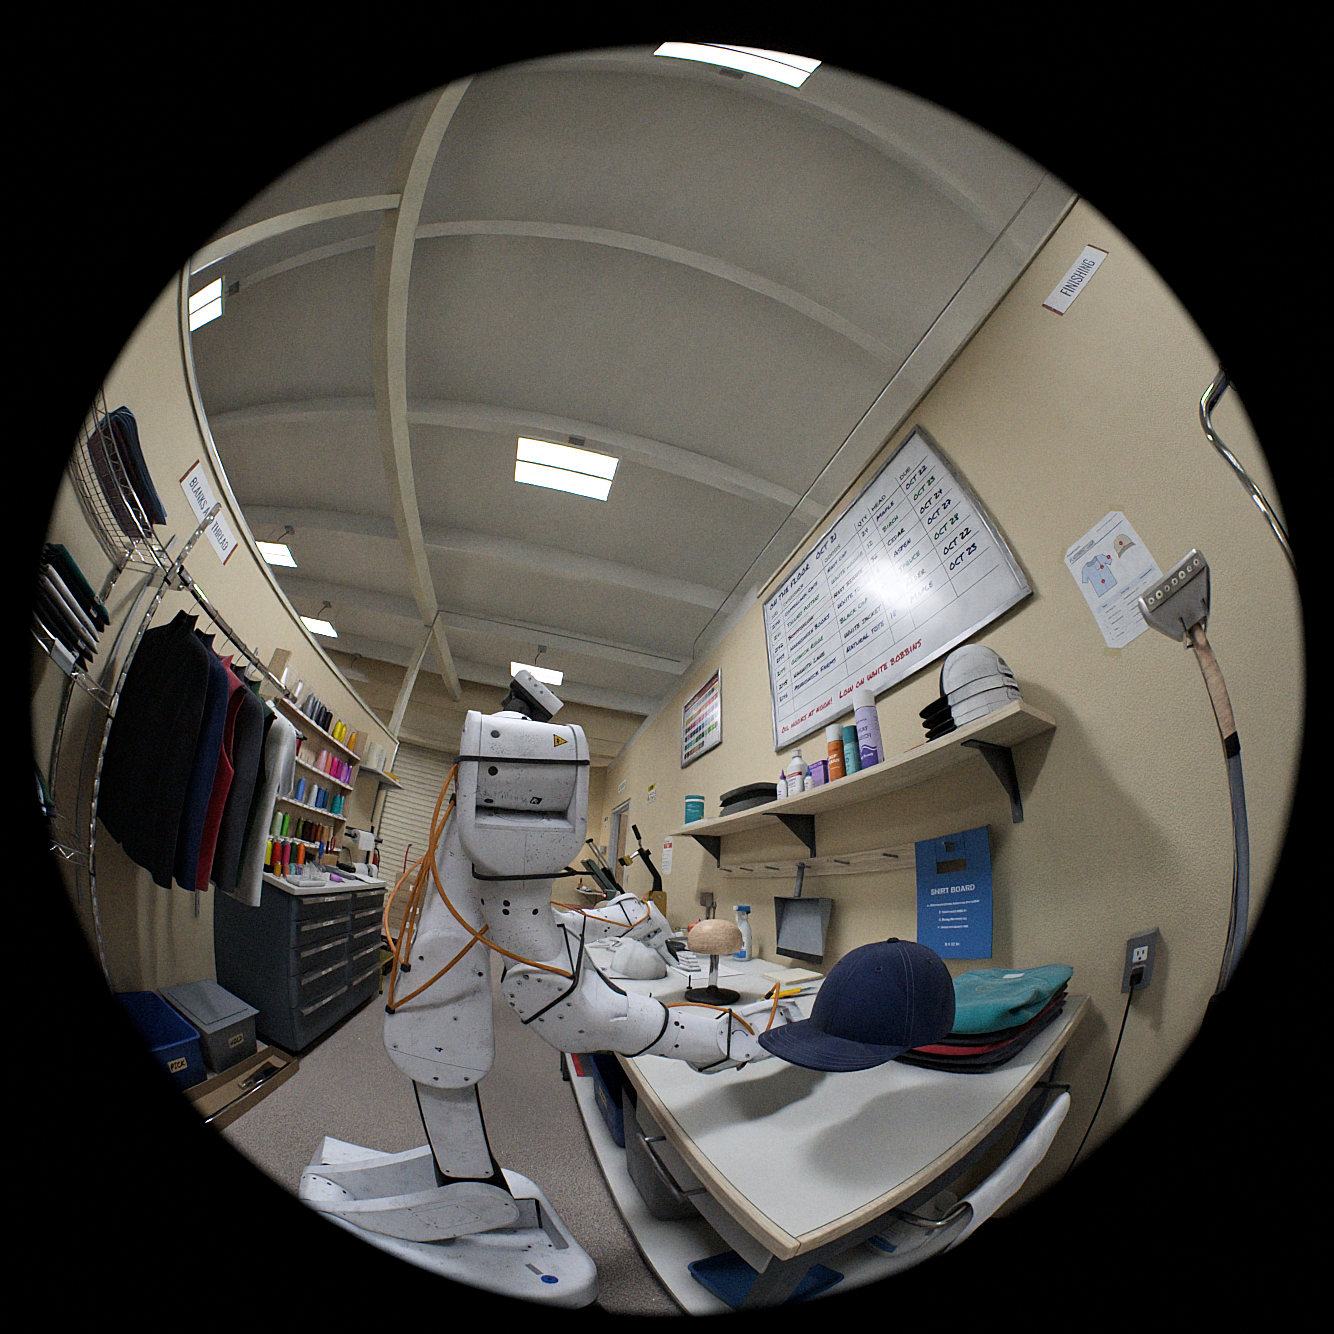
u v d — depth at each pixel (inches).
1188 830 7.21
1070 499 20.73
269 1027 20.04
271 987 24.92
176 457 13.15
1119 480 14.56
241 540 33.17
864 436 86.09
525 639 169.03
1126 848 12.70
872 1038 9.70
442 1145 8.12
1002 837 25.15
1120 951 9.10
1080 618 20.78
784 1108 11.59
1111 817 15.02
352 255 29.68
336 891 49.48
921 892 30.23
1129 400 9.92
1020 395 23.82
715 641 106.76
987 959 21.26
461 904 17.40
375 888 69.52
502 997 91.21
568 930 17.00
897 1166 4.30
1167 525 10.35
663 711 142.29
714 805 86.20
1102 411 13.87
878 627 47.98
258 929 28.96
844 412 80.93
